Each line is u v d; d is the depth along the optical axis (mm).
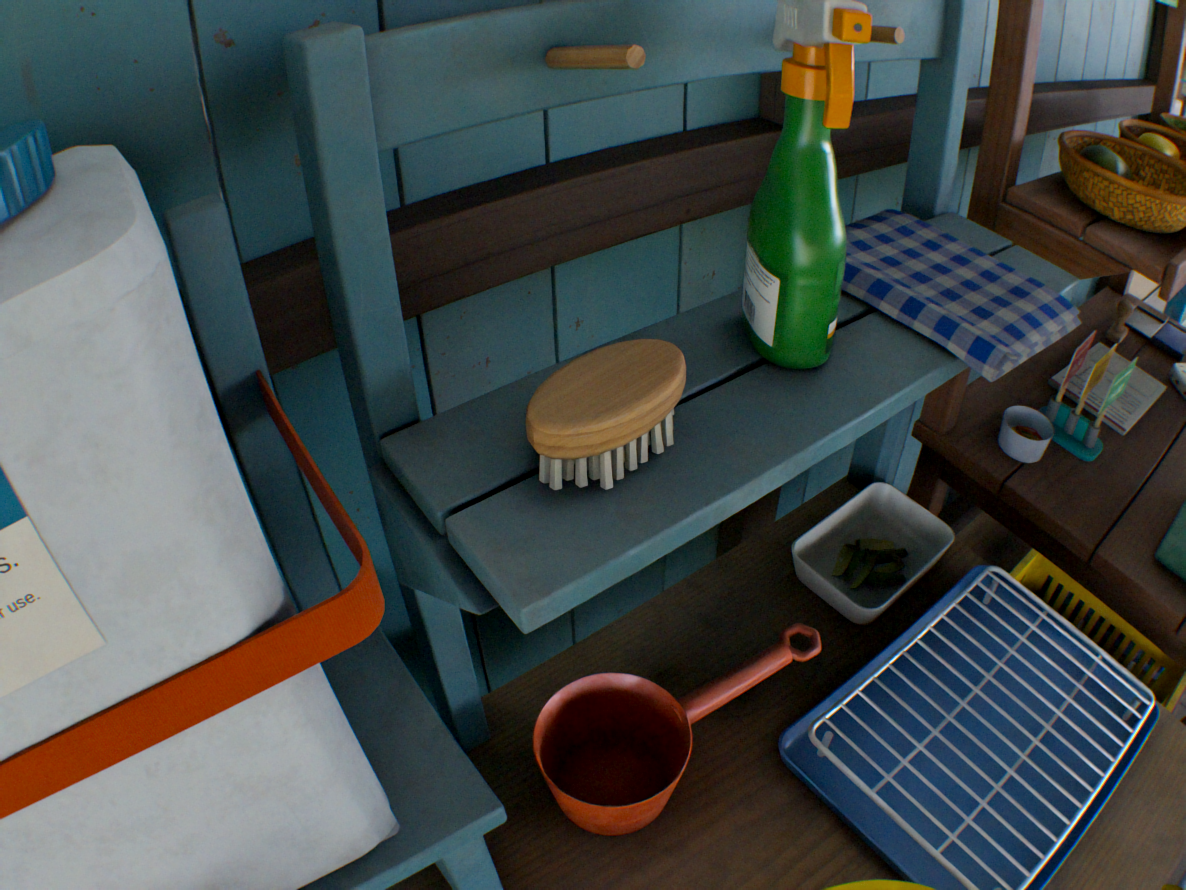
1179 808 562
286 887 366
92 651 223
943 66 588
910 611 781
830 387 465
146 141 414
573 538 378
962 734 662
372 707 474
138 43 374
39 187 194
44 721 221
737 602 801
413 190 560
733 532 1066
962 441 955
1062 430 958
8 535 184
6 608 193
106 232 179
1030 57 643
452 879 478
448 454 425
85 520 201
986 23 865
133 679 240
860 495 859
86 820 254
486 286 594
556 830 619
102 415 190
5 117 340
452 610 559
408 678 492
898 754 610
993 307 529
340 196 348
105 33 355
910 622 771
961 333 485
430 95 361
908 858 574
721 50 449
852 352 494
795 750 665
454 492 403
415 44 339
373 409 427
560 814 630
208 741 278
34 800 229
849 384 468
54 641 211
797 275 432
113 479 202
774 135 687
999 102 690
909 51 553
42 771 226
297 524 463
